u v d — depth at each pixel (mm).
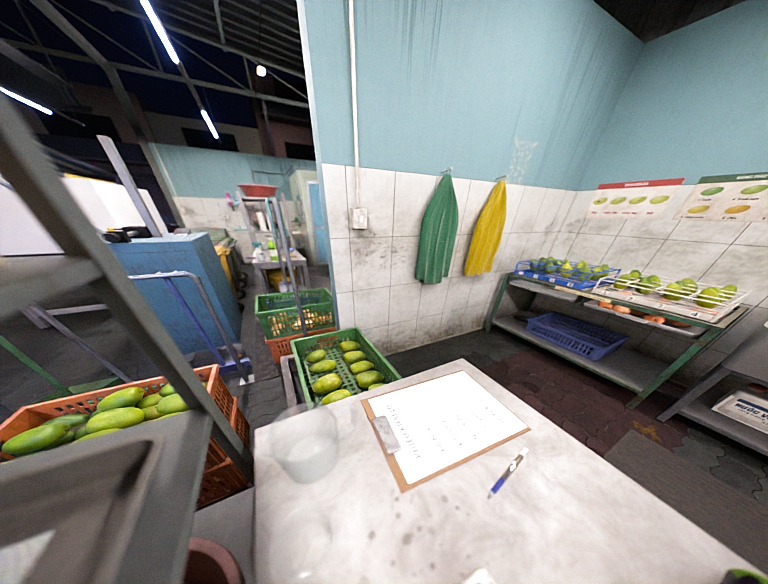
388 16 794
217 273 1819
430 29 863
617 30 1213
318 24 731
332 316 1653
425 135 1056
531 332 1849
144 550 226
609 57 1278
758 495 932
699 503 898
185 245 1387
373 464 419
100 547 226
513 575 294
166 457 310
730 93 1146
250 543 486
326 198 1007
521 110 1207
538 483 395
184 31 3246
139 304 266
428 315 1759
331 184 987
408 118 988
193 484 281
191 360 1522
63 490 268
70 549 224
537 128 1311
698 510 876
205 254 1624
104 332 2031
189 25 3246
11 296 144
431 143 1087
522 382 1533
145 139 3555
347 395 880
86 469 274
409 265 1416
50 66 3012
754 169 1140
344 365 1130
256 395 1379
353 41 774
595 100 1392
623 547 321
